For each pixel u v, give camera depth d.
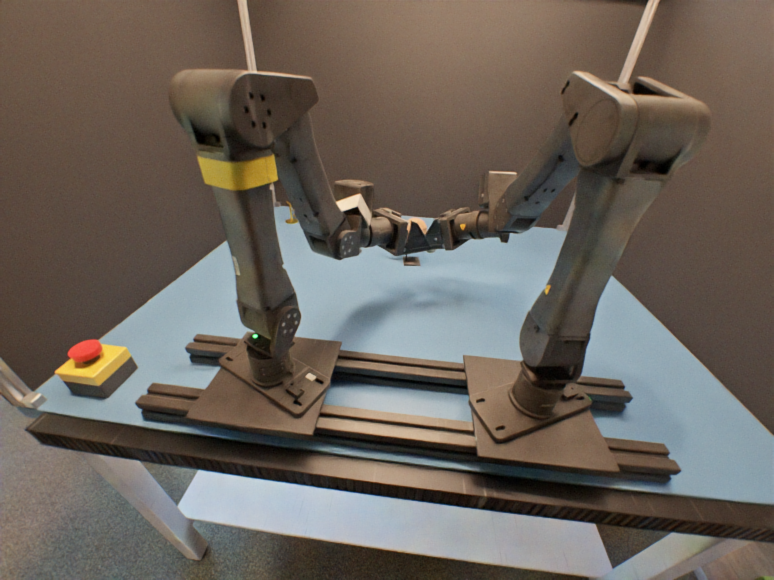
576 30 0.896
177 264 0.794
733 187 0.593
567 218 1.193
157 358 0.569
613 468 0.391
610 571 0.740
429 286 0.826
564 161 0.370
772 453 0.464
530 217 0.494
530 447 0.411
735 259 0.578
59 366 0.531
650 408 0.527
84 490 1.080
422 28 0.932
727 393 0.562
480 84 0.997
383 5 0.911
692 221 0.677
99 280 0.590
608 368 0.603
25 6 0.430
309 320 0.683
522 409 0.443
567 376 0.421
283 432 0.417
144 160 0.663
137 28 0.611
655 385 0.571
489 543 0.827
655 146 0.264
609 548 1.014
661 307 0.740
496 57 0.953
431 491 0.412
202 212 0.871
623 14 0.864
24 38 0.434
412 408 0.507
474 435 0.428
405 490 0.424
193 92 0.269
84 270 0.559
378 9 0.917
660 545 0.614
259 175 0.317
